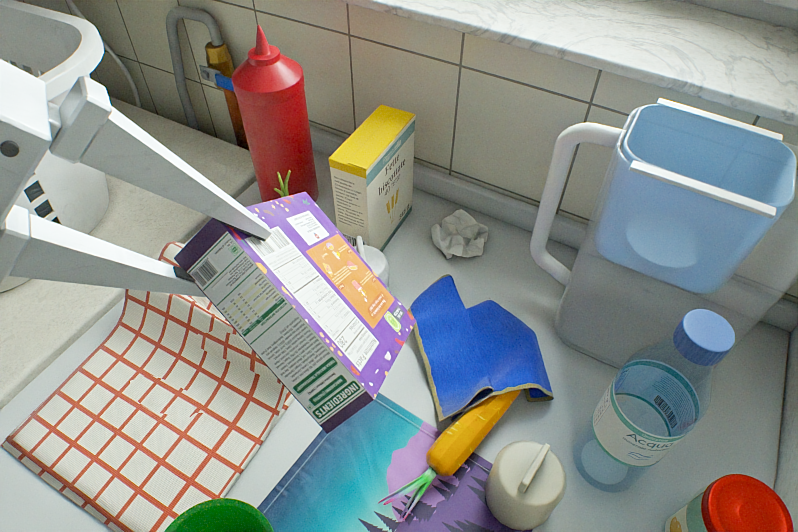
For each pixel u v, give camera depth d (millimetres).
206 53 746
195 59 816
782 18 545
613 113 540
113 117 214
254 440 495
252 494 467
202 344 537
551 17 541
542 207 513
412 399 530
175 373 538
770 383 543
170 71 869
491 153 654
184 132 843
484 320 580
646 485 474
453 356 548
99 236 689
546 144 605
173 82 885
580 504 463
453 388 533
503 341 567
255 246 288
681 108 436
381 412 518
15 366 558
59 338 584
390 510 457
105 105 204
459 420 483
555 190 491
